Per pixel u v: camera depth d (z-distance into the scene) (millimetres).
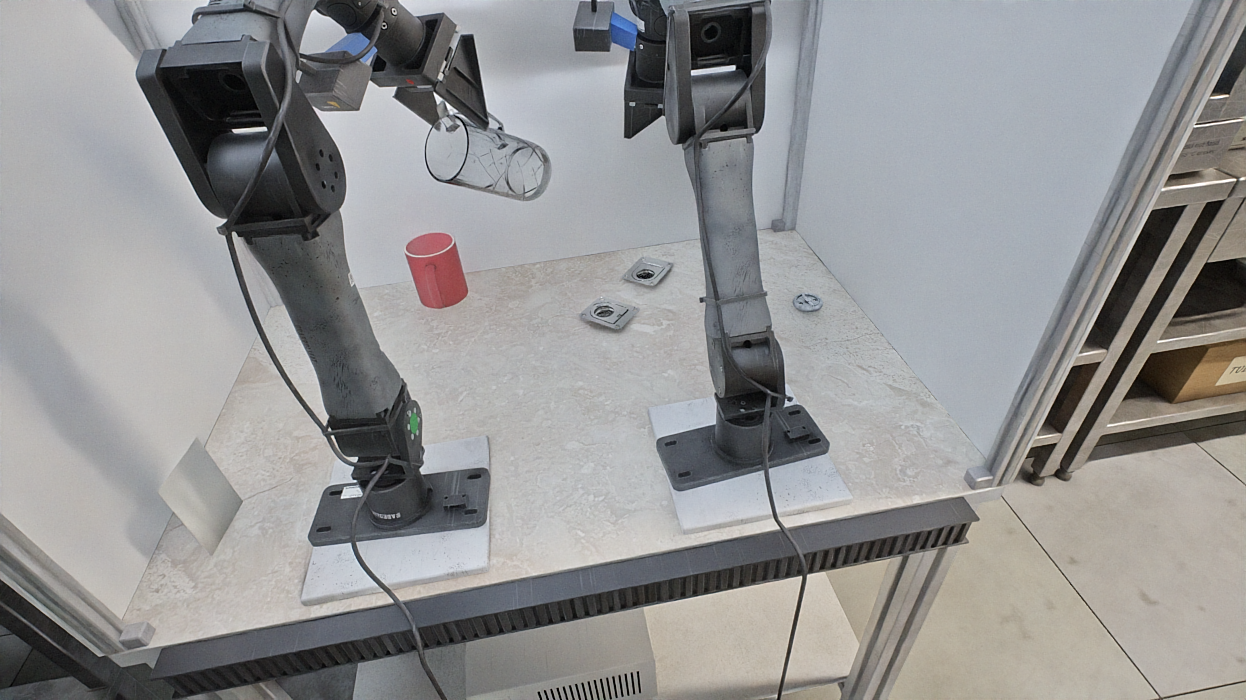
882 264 853
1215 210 1151
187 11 799
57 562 558
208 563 666
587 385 844
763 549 636
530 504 697
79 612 550
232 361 905
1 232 555
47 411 573
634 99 827
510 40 881
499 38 877
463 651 1156
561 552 647
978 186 643
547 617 631
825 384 813
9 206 568
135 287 721
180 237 825
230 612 620
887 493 675
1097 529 1518
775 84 982
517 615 614
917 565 773
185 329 804
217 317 884
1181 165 1072
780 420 739
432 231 1038
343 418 588
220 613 620
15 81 597
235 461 780
